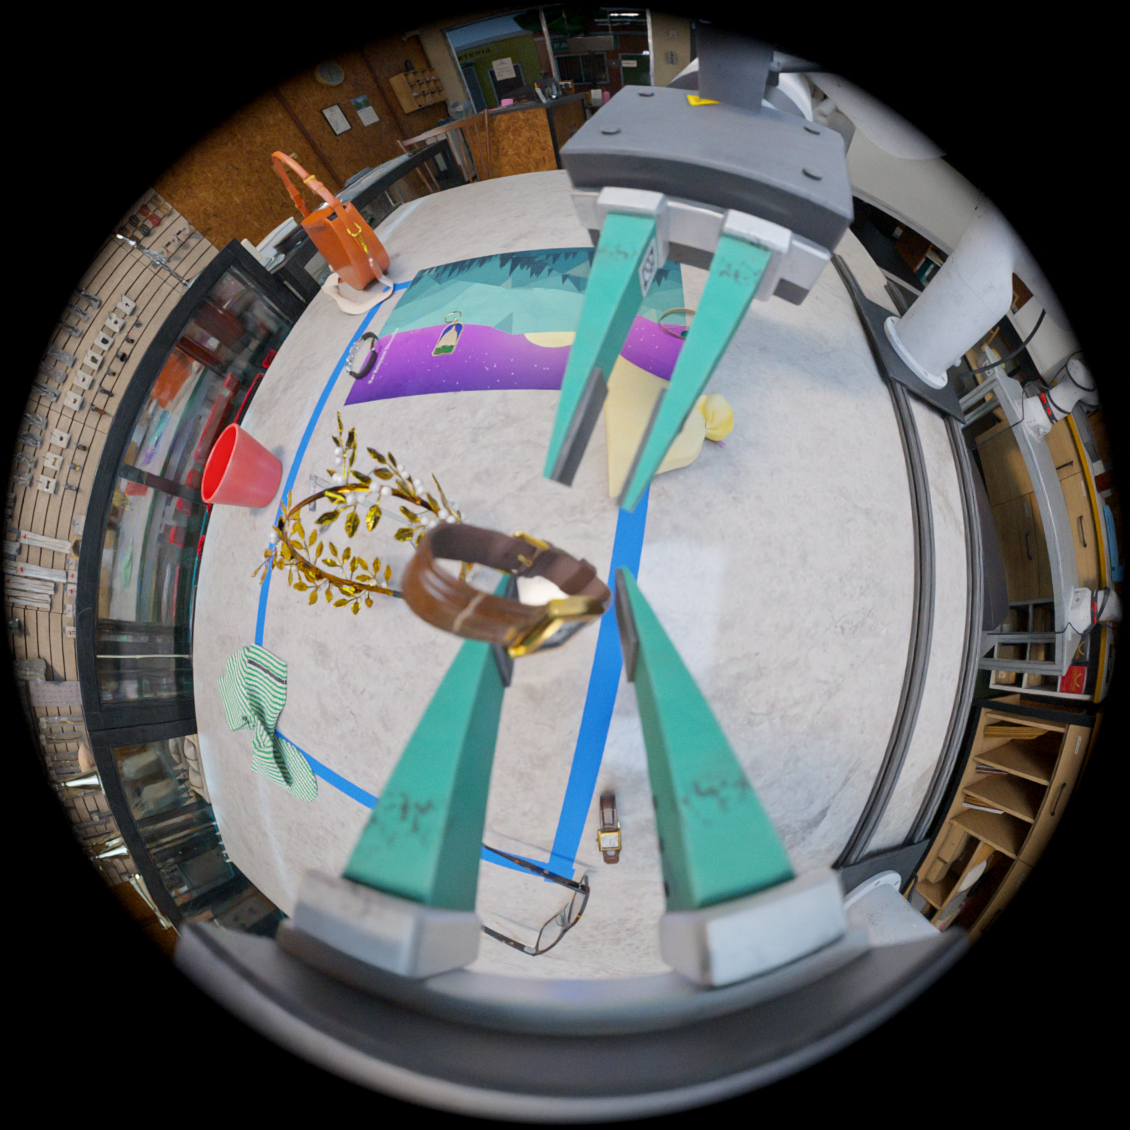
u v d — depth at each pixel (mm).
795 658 226
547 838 231
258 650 299
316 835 258
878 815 163
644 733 65
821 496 241
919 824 144
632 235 60
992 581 573
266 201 533
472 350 315
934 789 151
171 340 195
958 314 100
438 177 1567
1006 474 577
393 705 268
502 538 87
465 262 355
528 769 244
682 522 257
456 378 311
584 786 235
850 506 235
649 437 71
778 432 255
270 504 335
